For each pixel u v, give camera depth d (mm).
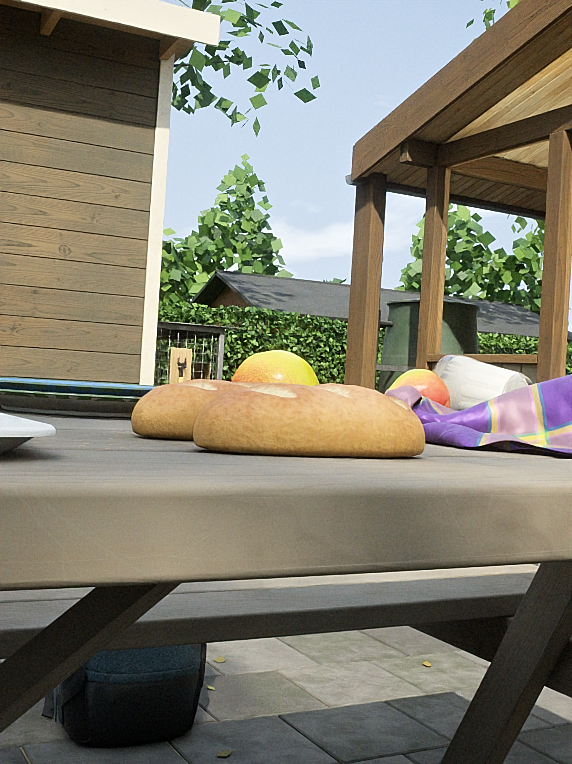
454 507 415
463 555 418
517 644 1478
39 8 4164
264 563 371
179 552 354
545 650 1425
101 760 1837
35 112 4217
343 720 2145
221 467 429
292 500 376
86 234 4348
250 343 8835
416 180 5218
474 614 1536
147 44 4457
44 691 694
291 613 1373
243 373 691
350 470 453
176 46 4338
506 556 430
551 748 2035
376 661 2633
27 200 4214
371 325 5101
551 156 4026
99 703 1869
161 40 4465
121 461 428
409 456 548
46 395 772
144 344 4486
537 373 4040
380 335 9403
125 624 723
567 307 4003
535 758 1975
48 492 330
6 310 4186
